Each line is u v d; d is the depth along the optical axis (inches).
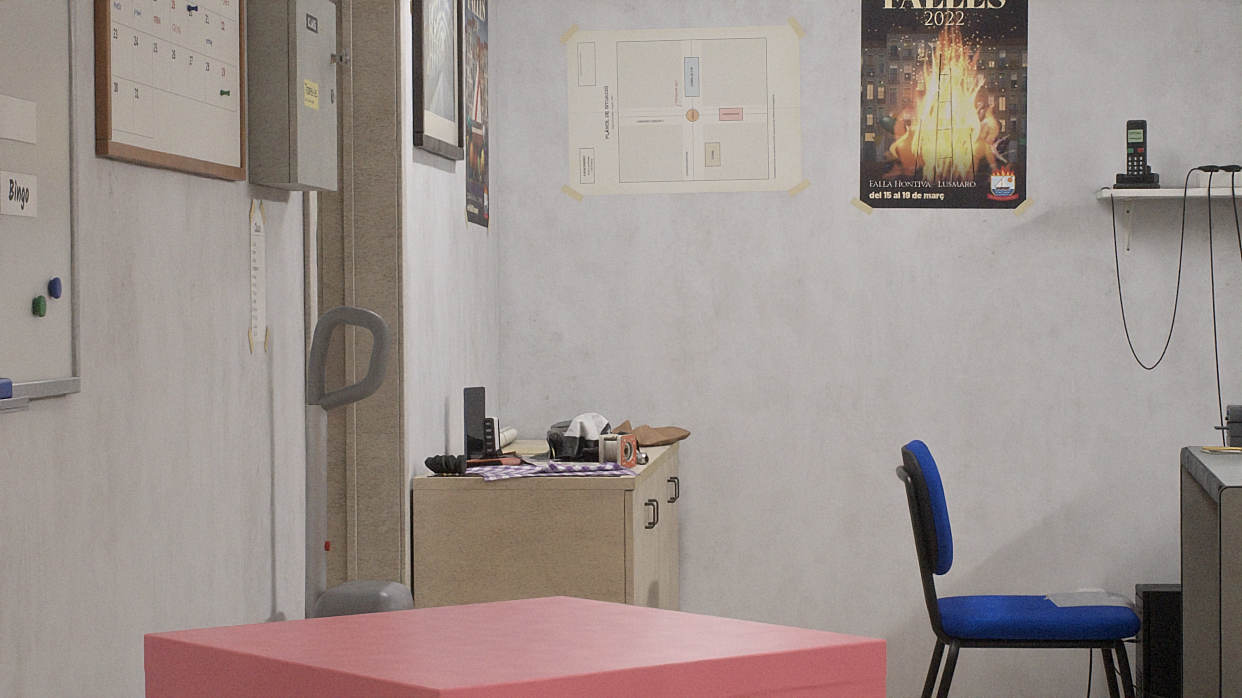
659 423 279.82
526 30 280.12
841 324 278.07
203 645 80.84
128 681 135.98
